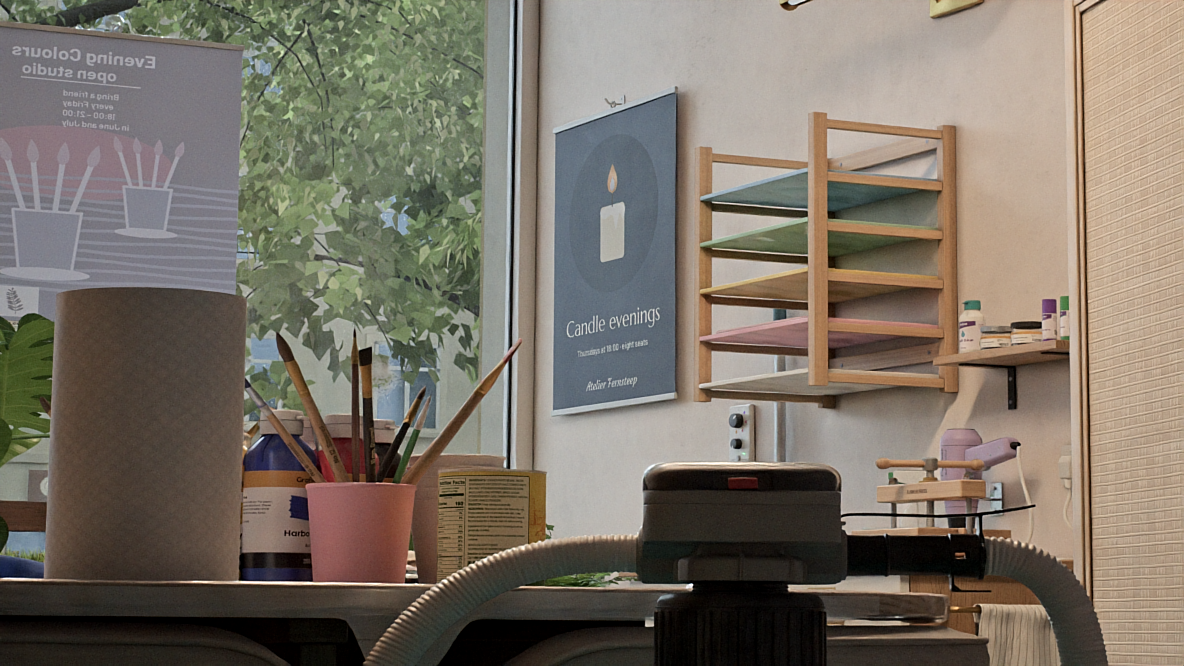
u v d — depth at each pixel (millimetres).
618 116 6336
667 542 1530
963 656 1907
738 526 1501
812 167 5015
